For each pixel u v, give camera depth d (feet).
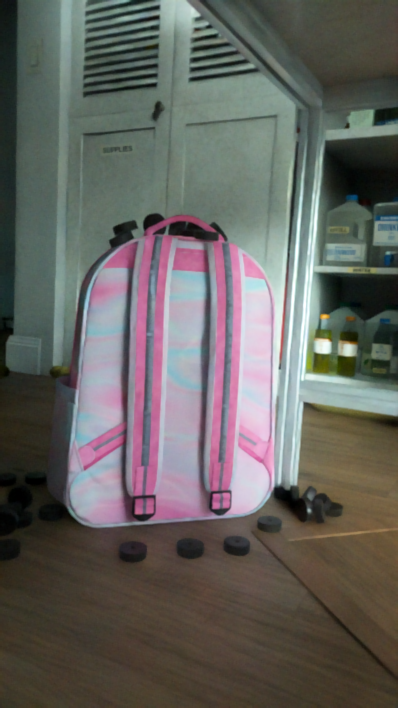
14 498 2.900
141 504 2.713
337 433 4.969
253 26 2.215
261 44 2.295
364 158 6.687
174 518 2.907
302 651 1.908
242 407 2.915
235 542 2.597
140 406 2.665
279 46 2.459
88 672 1.746
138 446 2.697
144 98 6.283
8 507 2.771
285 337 3.197
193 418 2.838
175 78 6.082
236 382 2.800
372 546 2.743
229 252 2.734
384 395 2.952
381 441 4.784
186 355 2.783
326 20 2.300
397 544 2.785
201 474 2.892
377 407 2.974
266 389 2.949
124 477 2.767
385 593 2.316
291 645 1.936
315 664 1.847
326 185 6.540
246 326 2.863
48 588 2.201
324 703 1.677
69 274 6.980
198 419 2.846
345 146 6.206
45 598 2.131
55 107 6.695
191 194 6.118
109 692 1.668
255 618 2.080
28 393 5.920
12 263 13.352
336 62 2.696
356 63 2.696
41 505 2.999
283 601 2.205
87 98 6.663
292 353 3.210
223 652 1.877
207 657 1.847
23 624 1.967
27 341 7.154
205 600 2.178
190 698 1.662
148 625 1.999
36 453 3.889
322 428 5.123
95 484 2.727
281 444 3.257
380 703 1.694
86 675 1.733
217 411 2.792
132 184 6.470
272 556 2.572
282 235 5.641
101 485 2.734
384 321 6.000
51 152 6.776
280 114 5.562
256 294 2.858
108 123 6.536
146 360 2.641
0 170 12.775
